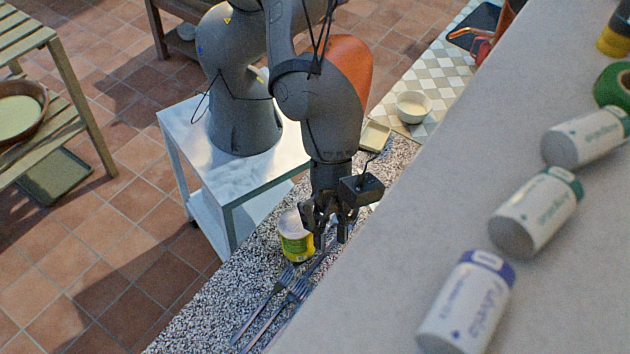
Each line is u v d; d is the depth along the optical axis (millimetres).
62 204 2135
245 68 1234
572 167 317
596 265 288
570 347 256
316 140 772
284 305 983
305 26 789
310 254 1049
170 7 2332
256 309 978
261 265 1049
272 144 1456
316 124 759
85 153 2324
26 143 1864
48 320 1802
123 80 2662
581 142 310
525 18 452
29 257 1965
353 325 261
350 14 3124
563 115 370
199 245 2029
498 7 1839
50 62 2746
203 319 969
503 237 283
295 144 1473
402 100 1446
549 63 410
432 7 3211
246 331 956
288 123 1528
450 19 3130
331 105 731
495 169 333
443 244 294
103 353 1734
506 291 247
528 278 281
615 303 272
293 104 729
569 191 284
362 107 768
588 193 322
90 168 2259
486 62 407
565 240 298
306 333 257
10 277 1905
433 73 1578
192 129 1499
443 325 231
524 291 276
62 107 1994
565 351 254
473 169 332
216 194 1348
